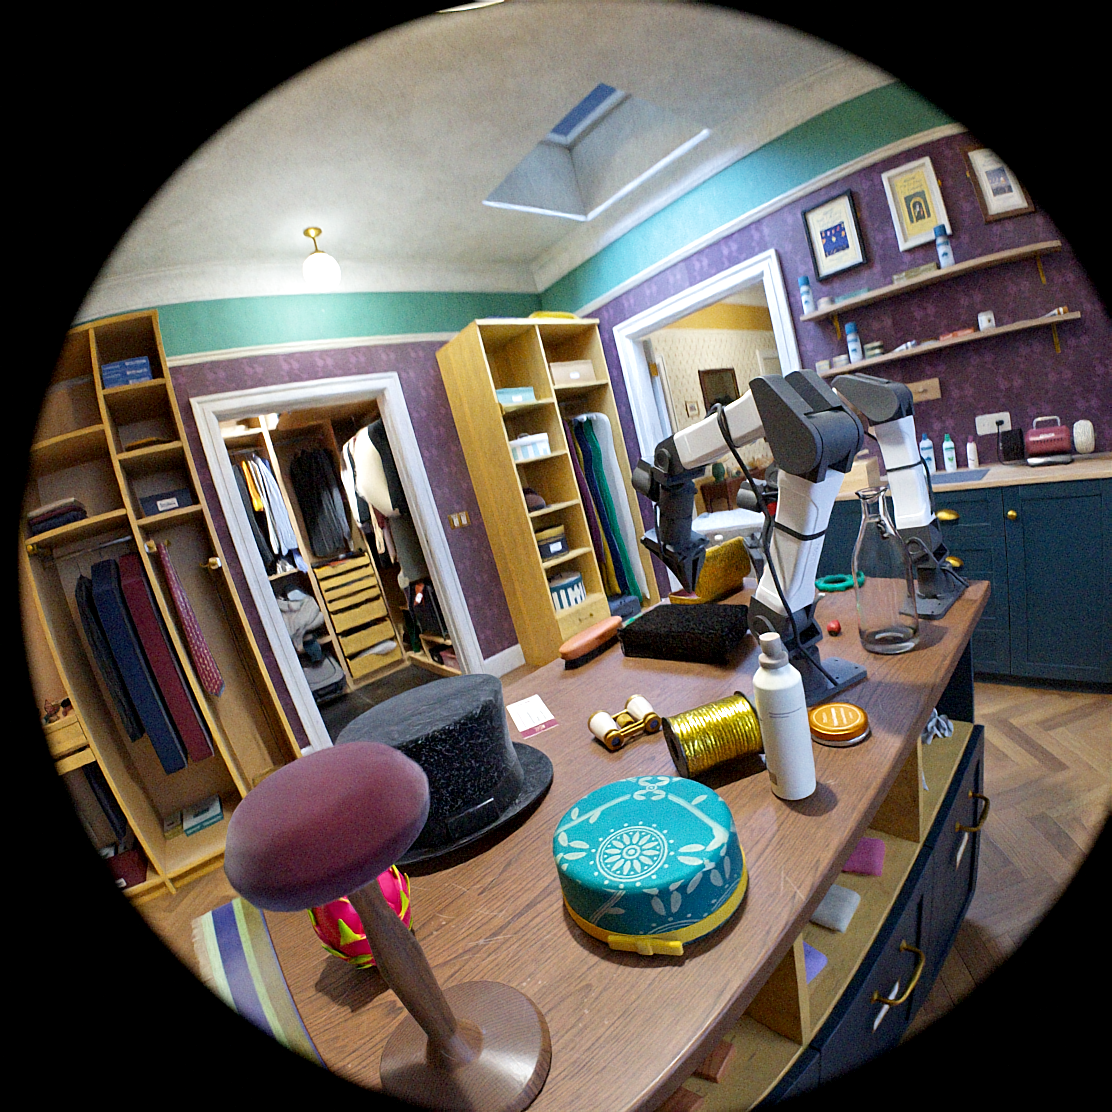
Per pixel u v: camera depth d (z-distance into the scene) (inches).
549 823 22.45
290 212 83.55
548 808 23.54
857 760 21.24
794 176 88.33
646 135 101.02
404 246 110.49
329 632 152.90
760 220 96.26
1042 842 46.29
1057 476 61.18
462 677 27.54
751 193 95.49
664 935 14.68
